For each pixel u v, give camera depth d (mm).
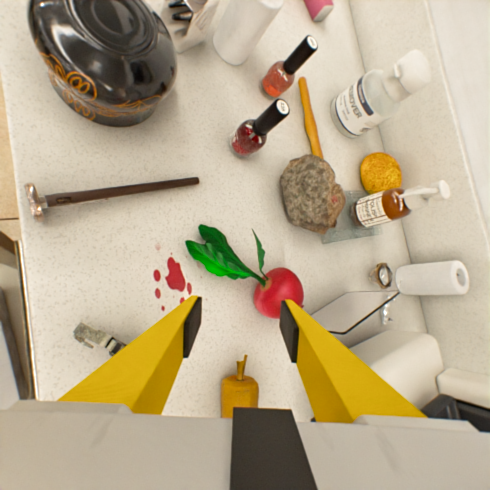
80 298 209
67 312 203
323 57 415
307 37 279
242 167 305
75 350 202
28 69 218
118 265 226
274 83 319
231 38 293
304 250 329
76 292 208
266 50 356
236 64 323
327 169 273
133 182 243
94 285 215
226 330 263
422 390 281
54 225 208
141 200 244
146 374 60
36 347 191
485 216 366
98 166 231
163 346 74
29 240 199
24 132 209
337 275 350
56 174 215
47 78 223
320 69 406
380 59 442
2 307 718
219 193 285
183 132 276
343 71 436
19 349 758
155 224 247
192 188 271
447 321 402
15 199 931
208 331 254
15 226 919
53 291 201
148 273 237
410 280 390
